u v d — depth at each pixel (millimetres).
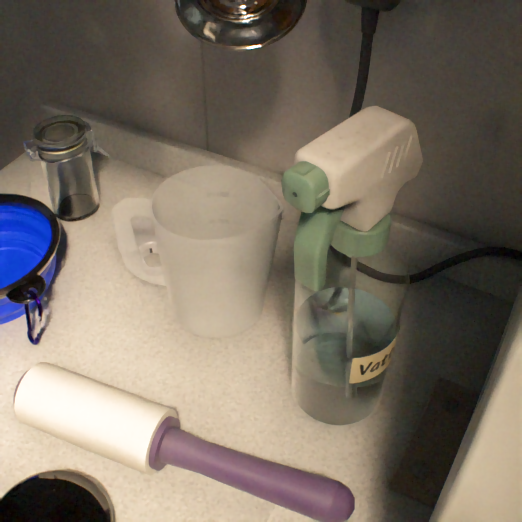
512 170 472
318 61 498
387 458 426
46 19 616
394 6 374
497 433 222
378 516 396
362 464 423
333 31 475
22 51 664
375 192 323
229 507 400
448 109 468
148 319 514
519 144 456
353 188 302
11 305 490
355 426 444
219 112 582
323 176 285
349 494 375
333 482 378
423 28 439
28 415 412
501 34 413
